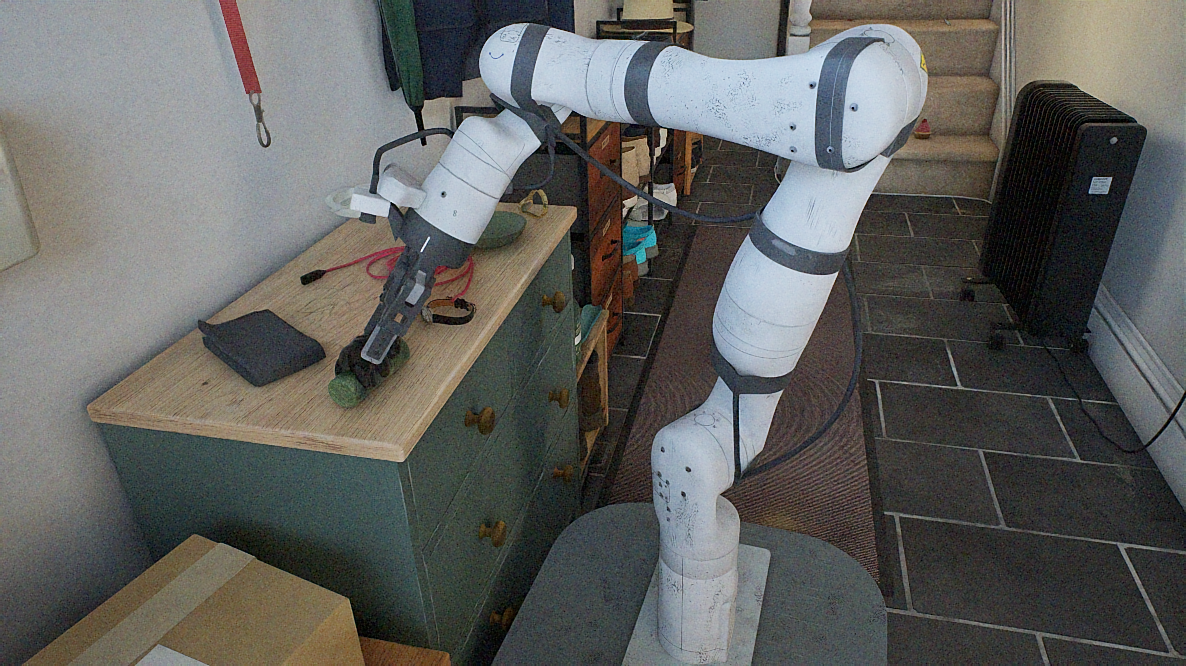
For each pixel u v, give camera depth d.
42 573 0.825
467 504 0.975
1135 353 1.897
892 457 1.794
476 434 0.985
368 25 1.355
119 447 0.859
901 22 3.549
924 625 1.384
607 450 1.810
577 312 1.540
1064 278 1.993
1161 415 1.743
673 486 0.847
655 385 2.073
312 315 0.998
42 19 0.771
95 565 0.890
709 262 2.761
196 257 1.001
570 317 1.400
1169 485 1.684
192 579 0.730
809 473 1.742
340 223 1.322
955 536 1.572
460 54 1.505
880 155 0.628
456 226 0.765
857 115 0.542
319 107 1.234
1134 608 1.406
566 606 1.058
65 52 0.798
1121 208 1.893
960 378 2.075
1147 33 2.032
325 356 0.889
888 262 2.737
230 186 1.051
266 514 0.856
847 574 1.095
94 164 0.842
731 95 0.597
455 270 1.109
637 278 2.366
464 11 1.464
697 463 0.811
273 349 0.886
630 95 0.662
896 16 3.631
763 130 0.592
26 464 0.795
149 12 0.896
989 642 1.350
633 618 1.038
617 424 1.936
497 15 1.504
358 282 1.082
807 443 0.790
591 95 0.688
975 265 2.694
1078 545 1.542
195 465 0.844
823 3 3.669
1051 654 1.326
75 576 0.865
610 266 2.005
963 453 1.800
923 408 1.961
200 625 0.683
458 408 0.918
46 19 0.775
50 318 0.807
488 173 0.755
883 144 0.554
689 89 0.621
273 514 0.853
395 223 0.775
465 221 0.766
